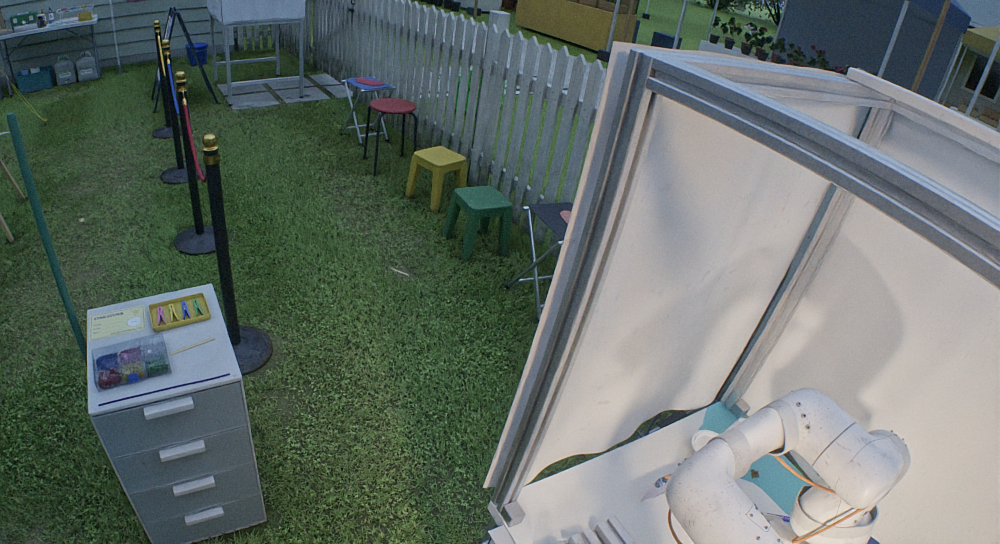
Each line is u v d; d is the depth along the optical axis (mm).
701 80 369
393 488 1694
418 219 3090
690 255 680
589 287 564
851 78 560
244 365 2095
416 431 1891
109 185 3378
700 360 946
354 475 1739
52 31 5417
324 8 5138
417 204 3250
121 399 1102
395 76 3961
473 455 1807
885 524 736
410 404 1970
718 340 914
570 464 1793
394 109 3352
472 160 3282
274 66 5911
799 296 839
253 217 3037
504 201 2704
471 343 2285
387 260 2765
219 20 4394
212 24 5019
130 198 3230
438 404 2002
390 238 2903
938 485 642
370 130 4275
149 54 6065
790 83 500
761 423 544
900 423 692
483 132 3122
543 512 848
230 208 3153
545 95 2552
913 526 686
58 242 2801
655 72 419
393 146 3976
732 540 469
